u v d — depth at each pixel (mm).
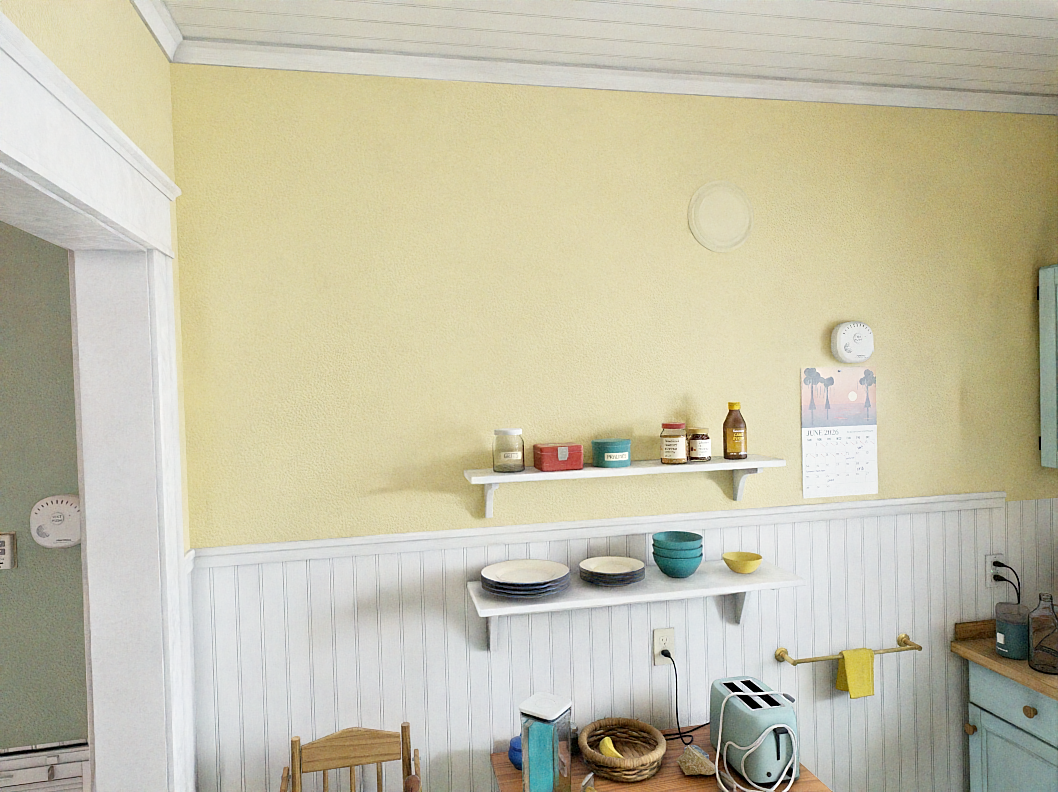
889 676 2365
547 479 1924
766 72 2156
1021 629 2227
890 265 2340
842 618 2325
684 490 2201
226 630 1928
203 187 1897
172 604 1686
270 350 1939
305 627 1971
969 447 2416
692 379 2200
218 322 1910
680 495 2199
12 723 1825
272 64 1917
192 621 1909
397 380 2012
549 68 2051
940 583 2401
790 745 1861
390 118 1996
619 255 2144
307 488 1966
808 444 2283
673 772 1933
